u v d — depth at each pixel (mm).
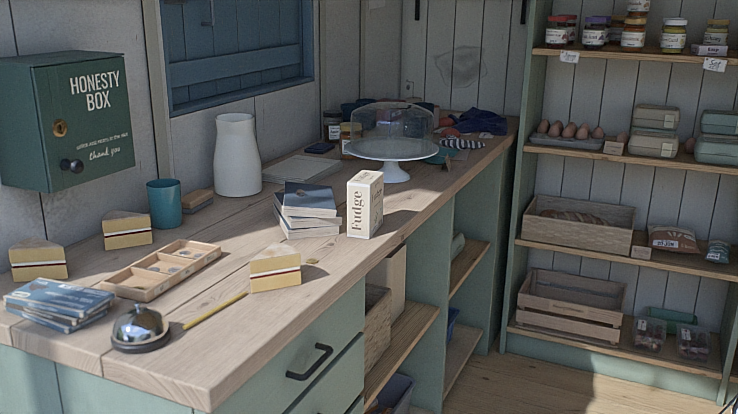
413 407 2102
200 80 1675
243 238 1369
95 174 1203
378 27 2533
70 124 1136
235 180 1609
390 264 1777
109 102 1208
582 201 2585
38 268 1161
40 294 1047
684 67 2332
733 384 2299
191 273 1194
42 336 988
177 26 1592
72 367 975
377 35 2535
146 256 1221
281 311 1069
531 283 2748
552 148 2306
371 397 1539
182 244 1305
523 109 2307
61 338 983
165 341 965
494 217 2424
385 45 2618
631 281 2634
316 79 2153
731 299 2358
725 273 2185
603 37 2176
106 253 1288
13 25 1150
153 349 949
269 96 1916
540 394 2374
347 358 1317
